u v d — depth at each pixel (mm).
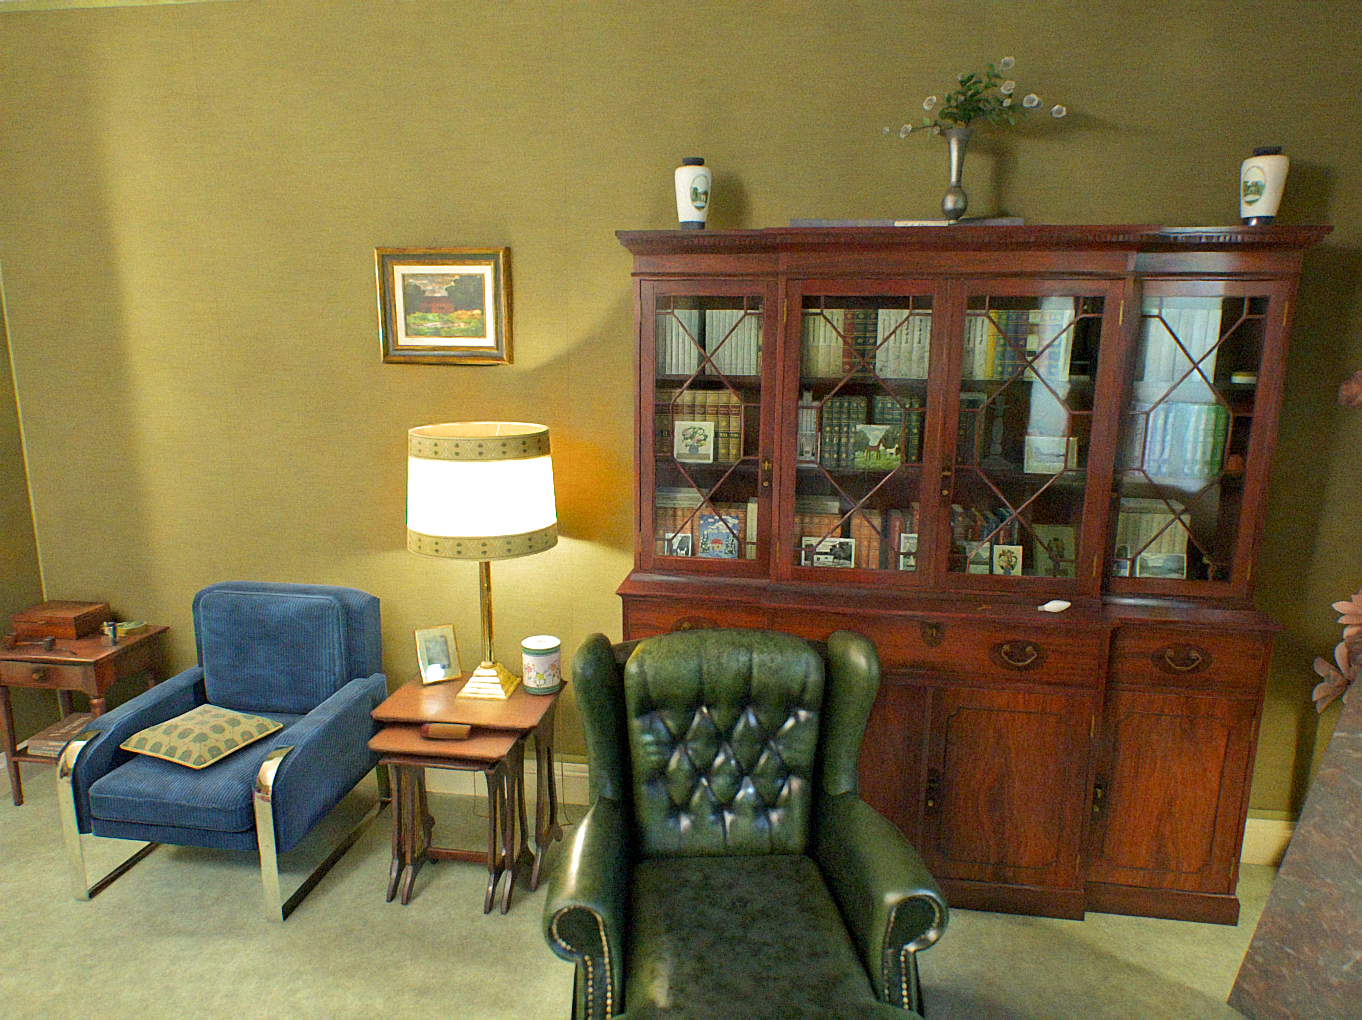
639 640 2405
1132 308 2544
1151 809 2702
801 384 2965
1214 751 2640
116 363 3334
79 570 3536
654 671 2263
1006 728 2669
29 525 3507
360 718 3063
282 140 3073
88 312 3310
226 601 3141
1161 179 2695
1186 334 2580
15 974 2477
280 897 2673
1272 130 2627
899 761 2739
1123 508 2765
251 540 3396
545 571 3242
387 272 3078
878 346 2624
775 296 2684
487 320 3066
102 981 2454
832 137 2809
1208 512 2854
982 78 2714
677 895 2121
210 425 3327
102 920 2705
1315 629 2885
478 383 3140
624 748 2379
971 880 2780
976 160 2761
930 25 2706
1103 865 2760
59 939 2619
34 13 3115
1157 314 2582
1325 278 2682
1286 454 2795
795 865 2239
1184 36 2613
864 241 2534
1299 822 2416
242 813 2632
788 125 2822
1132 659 2622
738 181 2877
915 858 1998
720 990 1813
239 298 3210
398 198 3053
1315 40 2566
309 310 3180
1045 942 2643
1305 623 2886
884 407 2766
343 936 2643
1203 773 2657
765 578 2861
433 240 3064
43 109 3180
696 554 2983
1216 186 2677
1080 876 2725
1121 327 2511
